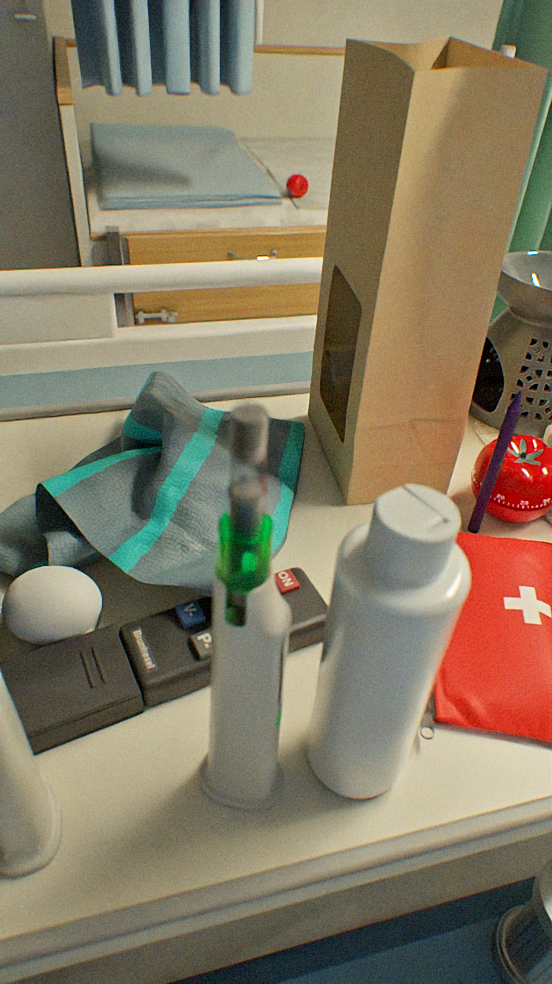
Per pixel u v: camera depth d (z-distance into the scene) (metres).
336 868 0.290
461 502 0.496
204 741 0.339
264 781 0.303
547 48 0.763
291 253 1.817
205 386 0.911
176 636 0.363
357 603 0.234
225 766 0.298
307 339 0.906
